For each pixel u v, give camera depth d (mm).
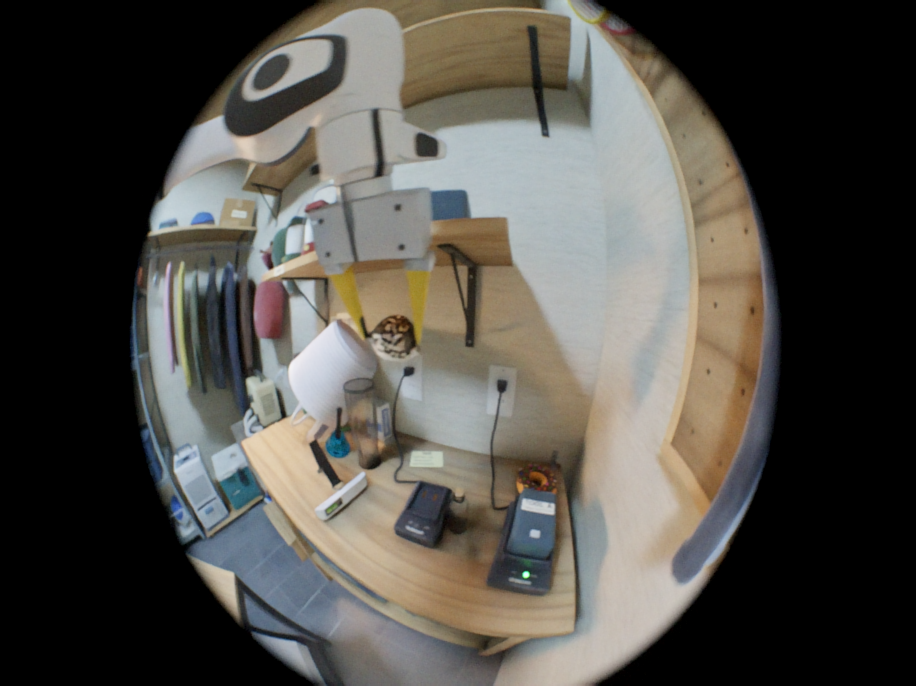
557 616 123
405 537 279
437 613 157
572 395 449
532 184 399
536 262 432
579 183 360
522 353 475
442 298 516
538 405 480
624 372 290
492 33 155
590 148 324
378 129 109
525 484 383
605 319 394
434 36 172
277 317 677
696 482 59
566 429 464
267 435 450
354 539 260
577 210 377
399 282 548
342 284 224
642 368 230
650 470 159
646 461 174
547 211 402
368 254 184
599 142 282
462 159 438
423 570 230
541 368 465
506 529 285
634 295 261
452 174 453
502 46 194
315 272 472
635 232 234
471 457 529
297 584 407
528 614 142
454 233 243
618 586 103
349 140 104
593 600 132
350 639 254
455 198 263
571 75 257
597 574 169
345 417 503
